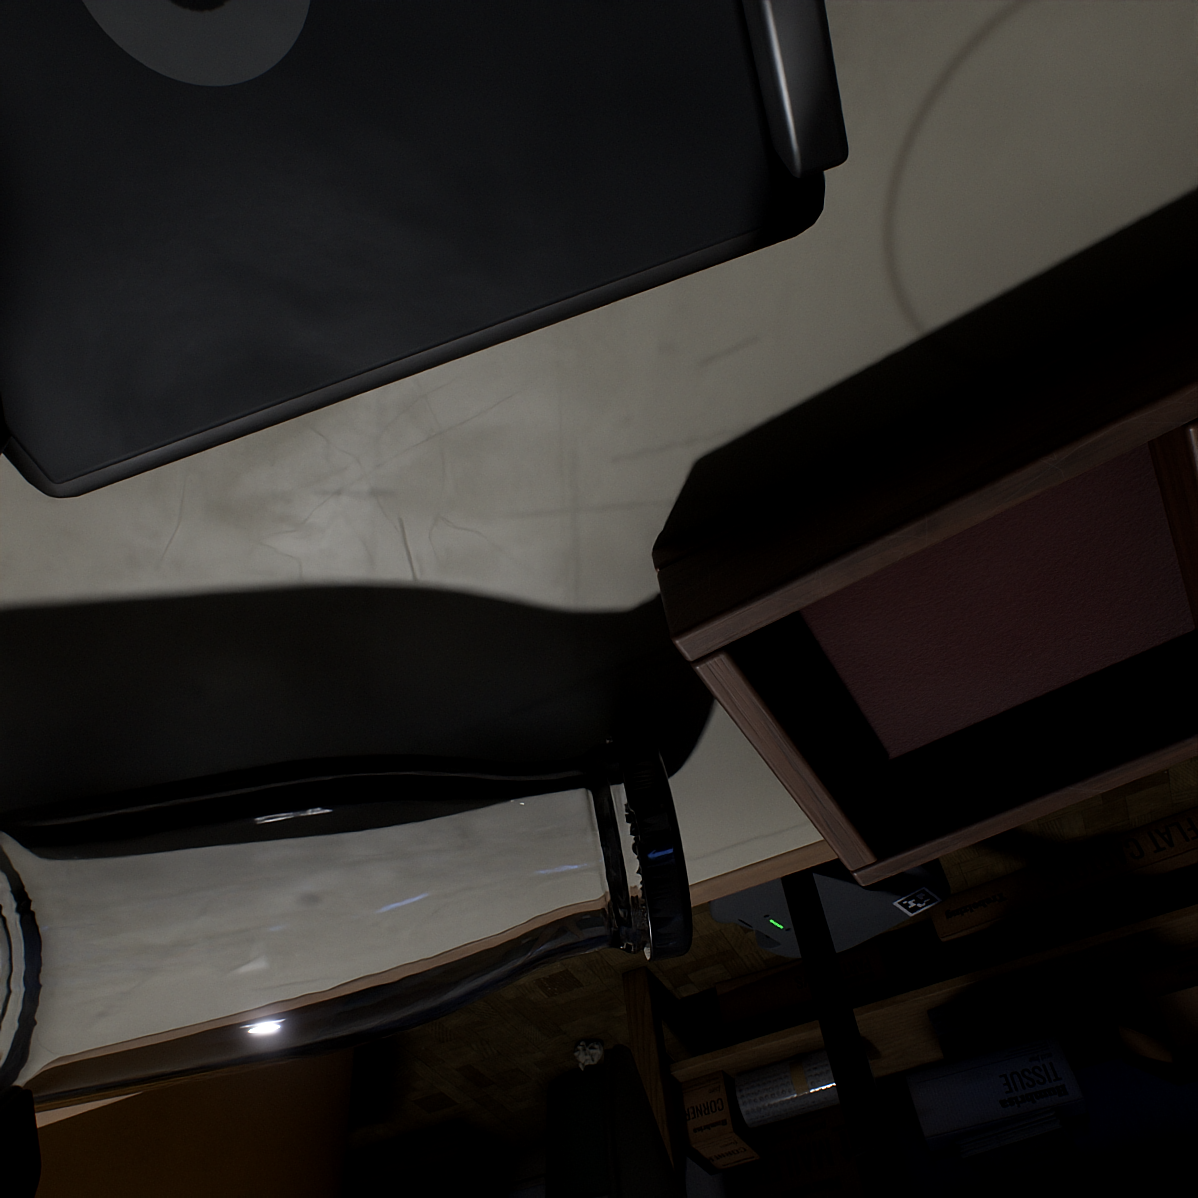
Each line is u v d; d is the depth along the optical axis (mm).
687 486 193
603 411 181
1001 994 1787
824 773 219
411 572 200
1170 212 167
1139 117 157
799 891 1463
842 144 83
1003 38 148
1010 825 230
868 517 176
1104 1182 1987
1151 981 1741
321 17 80
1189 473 173
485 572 202
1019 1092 1899
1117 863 1830
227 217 89
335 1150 1266
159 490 183
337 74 83
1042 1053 1930
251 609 203
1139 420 162
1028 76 151
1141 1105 2045
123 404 100
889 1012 1821
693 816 260
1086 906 1872
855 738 235
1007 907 1875
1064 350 177
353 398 175
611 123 87
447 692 223
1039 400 173
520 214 92
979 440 174
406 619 208
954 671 223
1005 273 171
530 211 91
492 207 91
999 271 171
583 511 195
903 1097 2064
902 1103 2083
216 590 199
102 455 103
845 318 174
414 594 204
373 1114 2311
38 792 231
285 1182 1115
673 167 90
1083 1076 2121
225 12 79
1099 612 216
